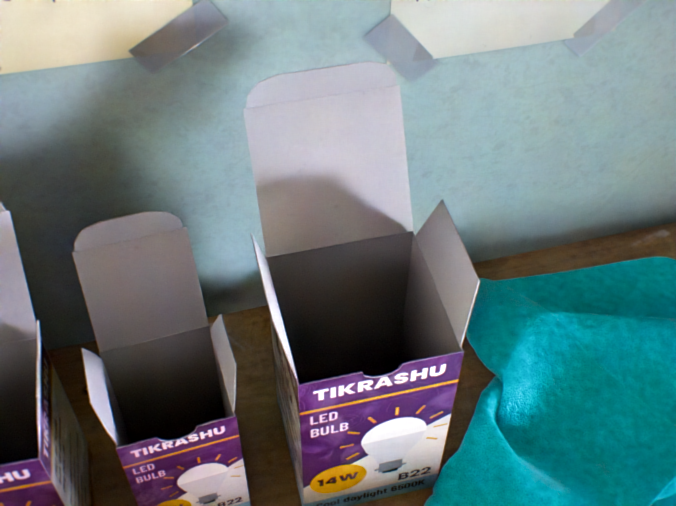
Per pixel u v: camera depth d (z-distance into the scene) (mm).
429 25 441
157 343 426
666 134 558
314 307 456
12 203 459
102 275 407
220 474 433
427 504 460
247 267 548
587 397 517
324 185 411
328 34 431
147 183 473
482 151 525
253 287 565
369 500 477
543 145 535
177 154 463
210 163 474
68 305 531
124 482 484
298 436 416
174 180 477
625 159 567
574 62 489
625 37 485
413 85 470
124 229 398
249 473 488
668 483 471
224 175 484
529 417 503
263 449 498
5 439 463
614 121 536
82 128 434
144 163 462
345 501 471
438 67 465
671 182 599
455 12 439
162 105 436
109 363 426
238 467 433
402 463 452
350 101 401
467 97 488
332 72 387
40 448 370
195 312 425
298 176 407
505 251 609
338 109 401
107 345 418
